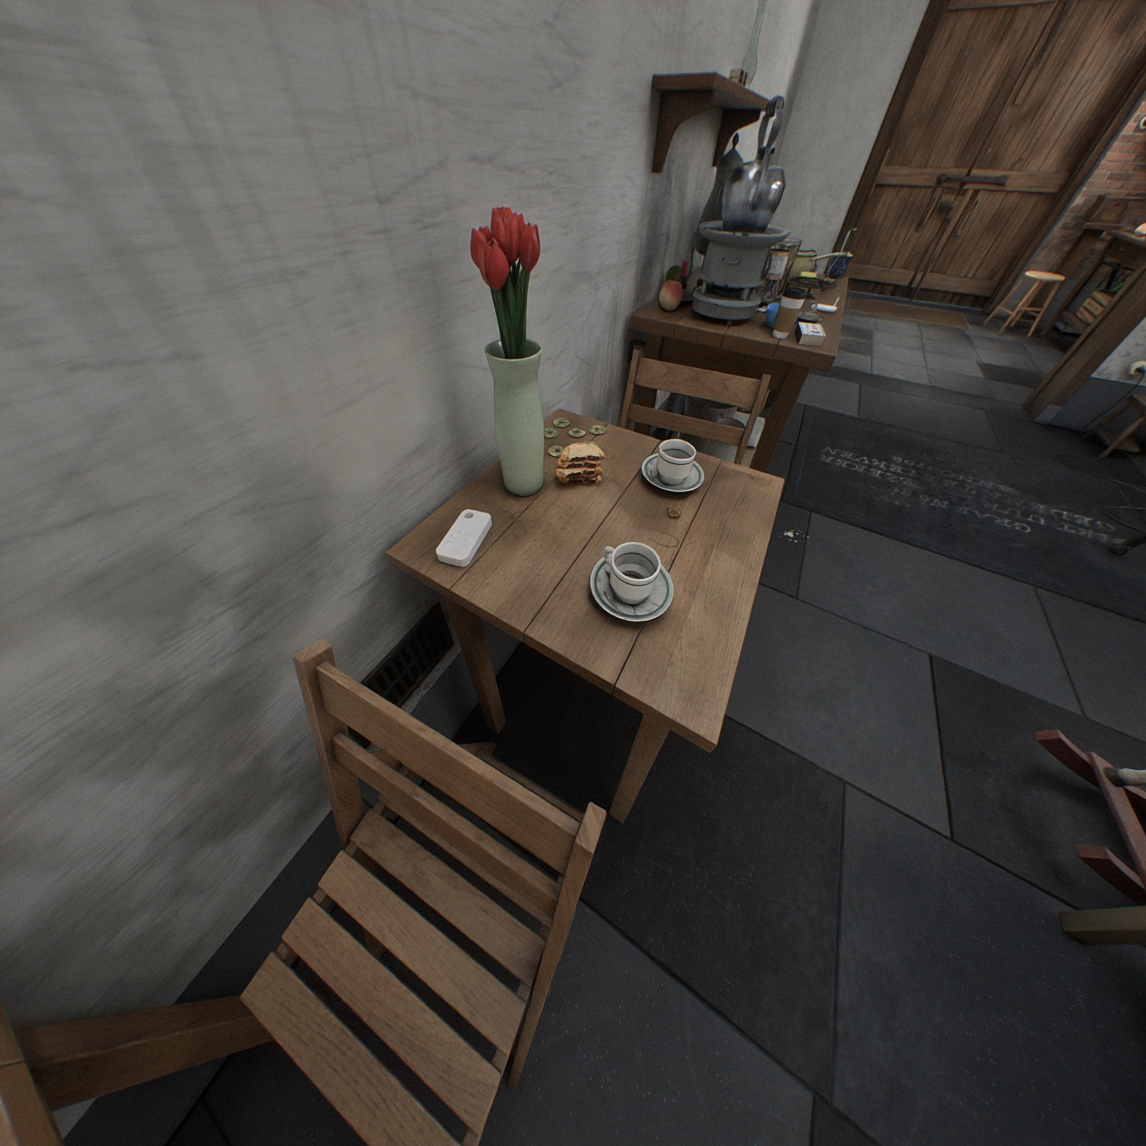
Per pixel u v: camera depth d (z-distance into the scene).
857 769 1.153
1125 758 1.188
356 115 0.426
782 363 1.158
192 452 0.400
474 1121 0.440
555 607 0.581
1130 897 0.921
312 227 0.426
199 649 0.470
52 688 0.368
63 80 0.269
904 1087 0.763
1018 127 3.753
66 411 0.319
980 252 4.312
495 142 0.596
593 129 0.792
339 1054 0.471
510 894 0.574
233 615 0.492
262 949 0.753
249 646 0.524
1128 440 2.354
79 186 0.289
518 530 0.695
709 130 1.345
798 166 2.560
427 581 0.629
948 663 1.399
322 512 0.551
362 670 0.734
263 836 0.658
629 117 0.891
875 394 2.937
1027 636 1.484
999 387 3.066
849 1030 0.811
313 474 0.521
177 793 0.506
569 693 1.297
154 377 0.358
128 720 0.431
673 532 0.699
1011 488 2.139
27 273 0.282
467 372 0.711
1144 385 2.344
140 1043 0.454
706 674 0.512
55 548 0.340
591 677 0.521
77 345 0.313
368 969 0.519
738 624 0.567
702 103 0.949
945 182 4.150
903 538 1.846
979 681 1.353
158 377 0.360
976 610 1.564
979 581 1.670
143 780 0.465
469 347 0.694
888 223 4.539
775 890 0.962
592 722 1.233
